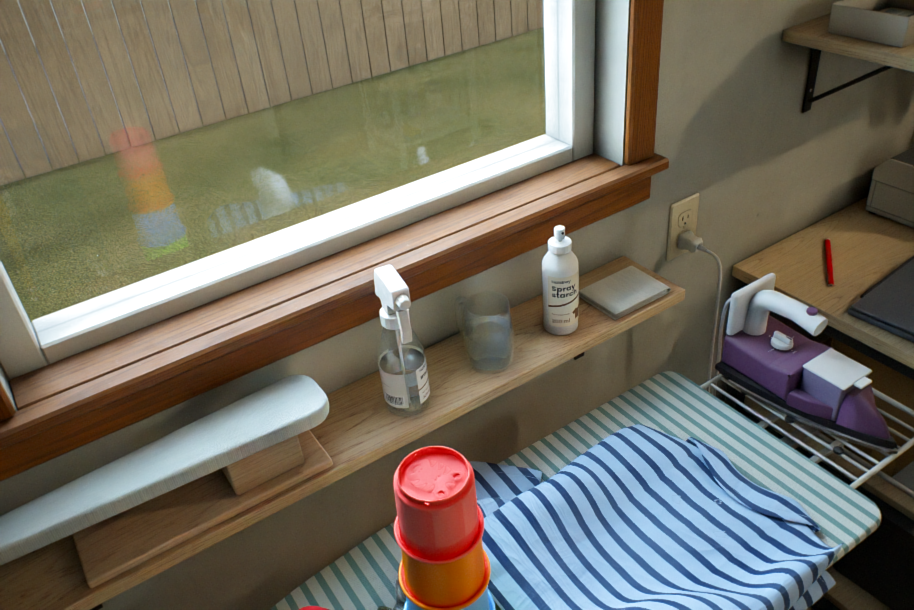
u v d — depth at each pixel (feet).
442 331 3.873
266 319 3.183
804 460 3.572
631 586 3.035
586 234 4.145
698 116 4.224
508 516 3.186
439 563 2.207
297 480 3.173
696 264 4.825
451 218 3.744
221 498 3.105
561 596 2.970
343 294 3.300
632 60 3.723
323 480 3.221
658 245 4.530
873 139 5.330
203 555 3.657
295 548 3.976
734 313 3.900
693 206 4.523
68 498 2.808
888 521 4.829
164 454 2.950
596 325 3.876
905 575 5.274
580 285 4.175
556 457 3.716
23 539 2.677
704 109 4.226
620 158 4.054
